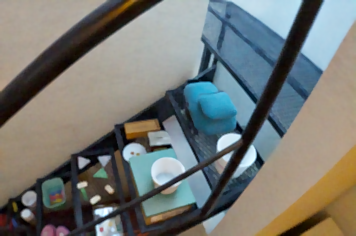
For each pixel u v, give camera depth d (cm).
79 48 20.4
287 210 49.9
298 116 41.1
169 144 102.3
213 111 85.3
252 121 43.9
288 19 140.4
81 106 107.2
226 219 75.5
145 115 120.7
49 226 102.9
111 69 99.0
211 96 89.3
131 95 114.1
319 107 36.1
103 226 96.8
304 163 41.0
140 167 88.4
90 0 74.1
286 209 47.6
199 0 89.2
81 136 121.5
